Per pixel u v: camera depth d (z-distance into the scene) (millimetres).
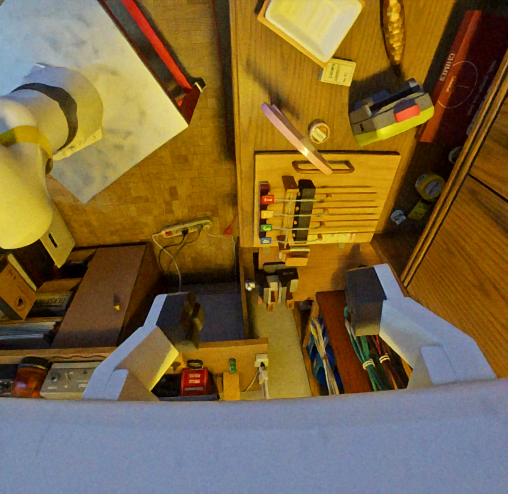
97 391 75
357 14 337
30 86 413
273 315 1567
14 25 449
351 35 391
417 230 677
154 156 1168
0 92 520
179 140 1131
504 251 313
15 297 1012
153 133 616
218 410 56
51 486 50
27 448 58
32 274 1128
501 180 310
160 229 1436
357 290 83
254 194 558
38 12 442
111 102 561
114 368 81
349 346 700
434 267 445
